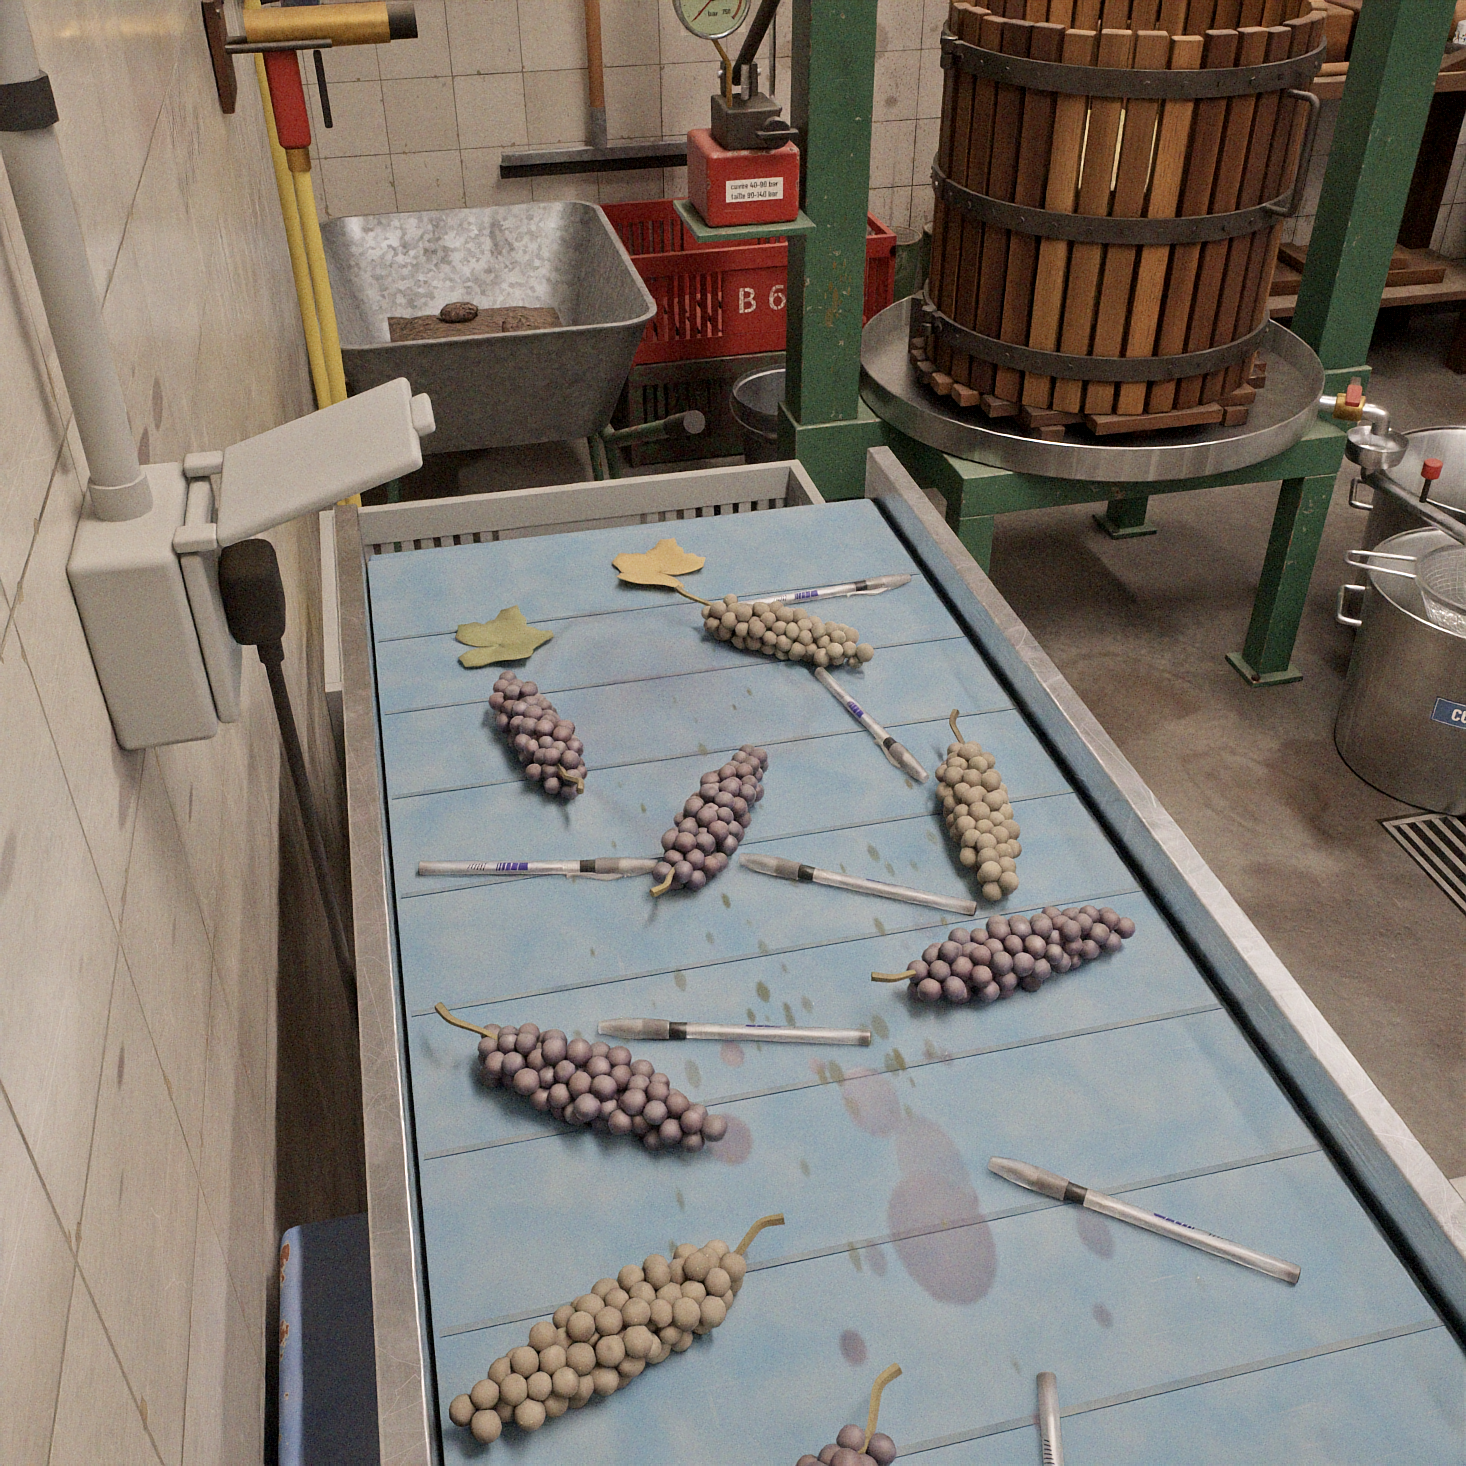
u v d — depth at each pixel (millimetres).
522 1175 739
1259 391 2540
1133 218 2152
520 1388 616
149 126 1027
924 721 1053
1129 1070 793
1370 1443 626
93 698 618
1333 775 2448
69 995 518
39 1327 436
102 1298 505
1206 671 2702
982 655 1125
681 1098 740
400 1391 610
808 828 958
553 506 1850
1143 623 2837
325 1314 778
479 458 3442
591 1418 637
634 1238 709
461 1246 706
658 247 3511
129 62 976
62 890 528
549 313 3019
